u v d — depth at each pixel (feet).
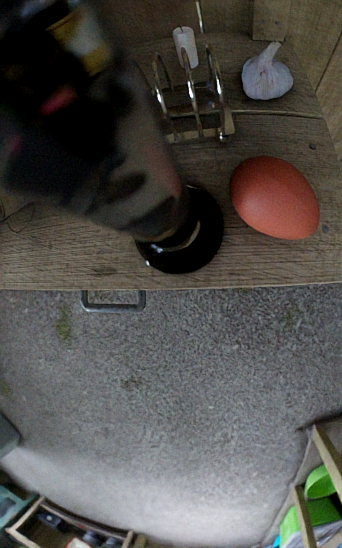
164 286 0.664
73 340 3.770
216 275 0.640
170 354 3.474
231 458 3.282
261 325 3.252
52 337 3.856
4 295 4.108
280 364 3.191
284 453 3.114
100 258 0.698
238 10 0.560
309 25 0.544
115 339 3.626
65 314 3.794
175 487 3.457
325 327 3.077
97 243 0.700
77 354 3.759
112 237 0.691
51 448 3.997
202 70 0.644
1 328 4.148
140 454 3.575
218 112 0.641
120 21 0.623
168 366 3.479
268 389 3.213
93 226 0.703
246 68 0.506
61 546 2.456
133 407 3.584
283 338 3.192
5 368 4.168
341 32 0.504
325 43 0.638
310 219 0.456
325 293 3.086
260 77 0.490
